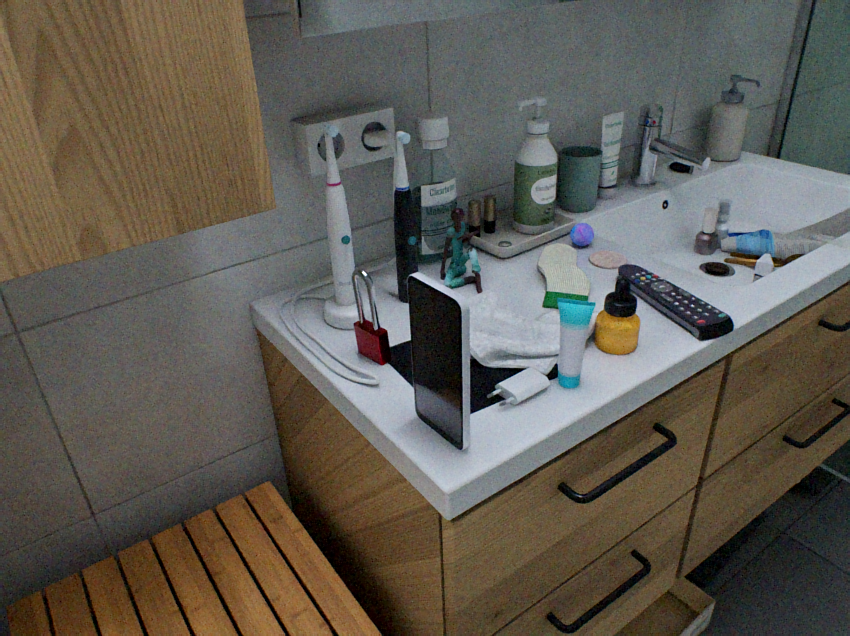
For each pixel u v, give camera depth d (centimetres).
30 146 47.1
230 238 86.9
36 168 47.9
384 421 68.0
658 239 124.3
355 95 89.3
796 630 135.7
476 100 101.4
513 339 76.3
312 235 94.0
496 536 67.3
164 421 91.8
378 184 97.2
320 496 95.5
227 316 91.1
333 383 74.4
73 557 91.9
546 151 100.0
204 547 89.7
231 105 54.3
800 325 92.9
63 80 46.7
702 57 129.8
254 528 92.2
